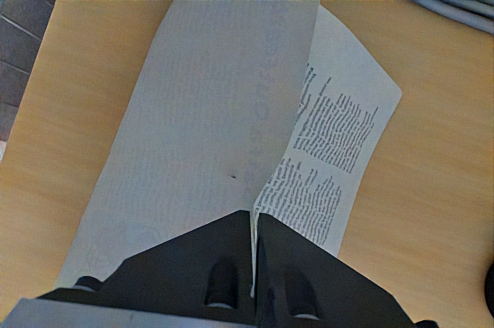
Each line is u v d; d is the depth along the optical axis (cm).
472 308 18.5
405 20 18.8
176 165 14.4
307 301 7.1
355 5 18.9
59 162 19.3
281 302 6.4
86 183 19.2
